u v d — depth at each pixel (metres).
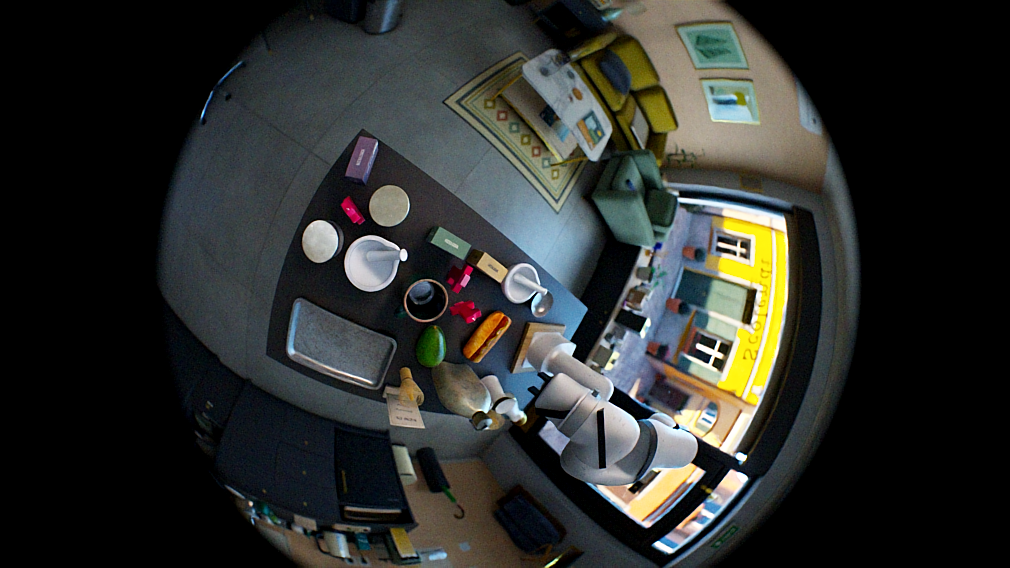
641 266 1.744
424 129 0.916
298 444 0.504
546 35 0.989
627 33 0.664
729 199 1.278
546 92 0.802
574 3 0.477
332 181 0.256
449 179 1.096
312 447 0.577
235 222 0.376
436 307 0.397
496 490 1.495
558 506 1.095
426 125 0.912
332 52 0.340
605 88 1.053
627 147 1.544
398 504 0.621
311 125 0.531
